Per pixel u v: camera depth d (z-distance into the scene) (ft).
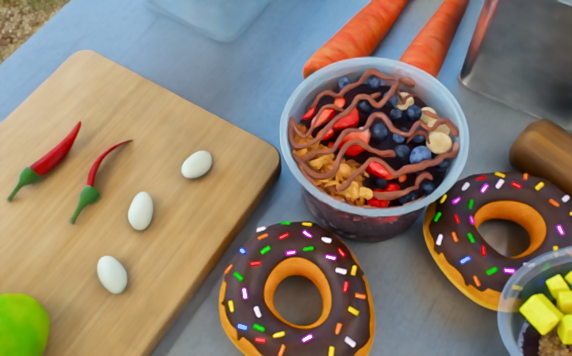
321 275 1.294
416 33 1.747
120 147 1.505
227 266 1.308
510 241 1.429
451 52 1.711
